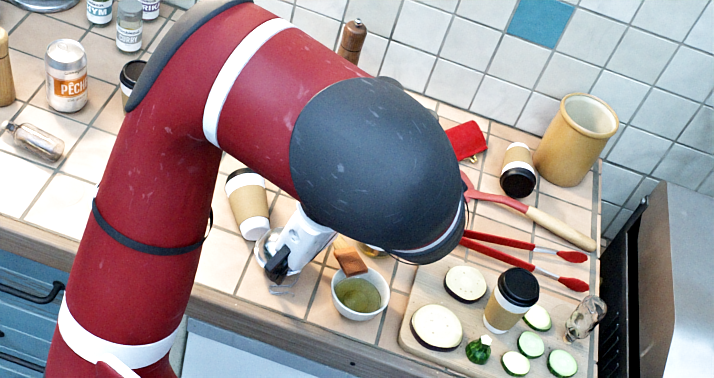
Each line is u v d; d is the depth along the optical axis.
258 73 0.531
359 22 1.444
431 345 1.189
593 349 1.299
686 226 1.374
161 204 0.616
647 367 1.263
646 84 1.487
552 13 1.432
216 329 1.233
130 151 0.591
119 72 1.453
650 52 1.440
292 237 1.098
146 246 0.630
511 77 1.545
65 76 1.288
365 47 1.576
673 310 1.241
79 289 0.673
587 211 1.514
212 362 1.307
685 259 1.319
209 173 0.640
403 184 0.507
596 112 1.519
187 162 0.608
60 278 1.306
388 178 0.505
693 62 1.433
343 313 1.190
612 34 1.433
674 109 1.508
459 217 0.679
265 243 1.204
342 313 1.193
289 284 1.236
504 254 1.355
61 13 1.519
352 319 1.194
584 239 1.430
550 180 1.535
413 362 1.197
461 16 1.481
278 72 0.530
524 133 1.622
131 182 0.602
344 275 1.235
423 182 0.513
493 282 1.317
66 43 1.305
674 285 1.272
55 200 1.233
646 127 1.550
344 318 1.219
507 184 1.465
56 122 1.337
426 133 0.520
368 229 0.528
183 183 0.617
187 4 1.607
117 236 0.627
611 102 1.530
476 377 1.198
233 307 1.184
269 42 0.540
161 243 0.637
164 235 0.634
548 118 1.589
